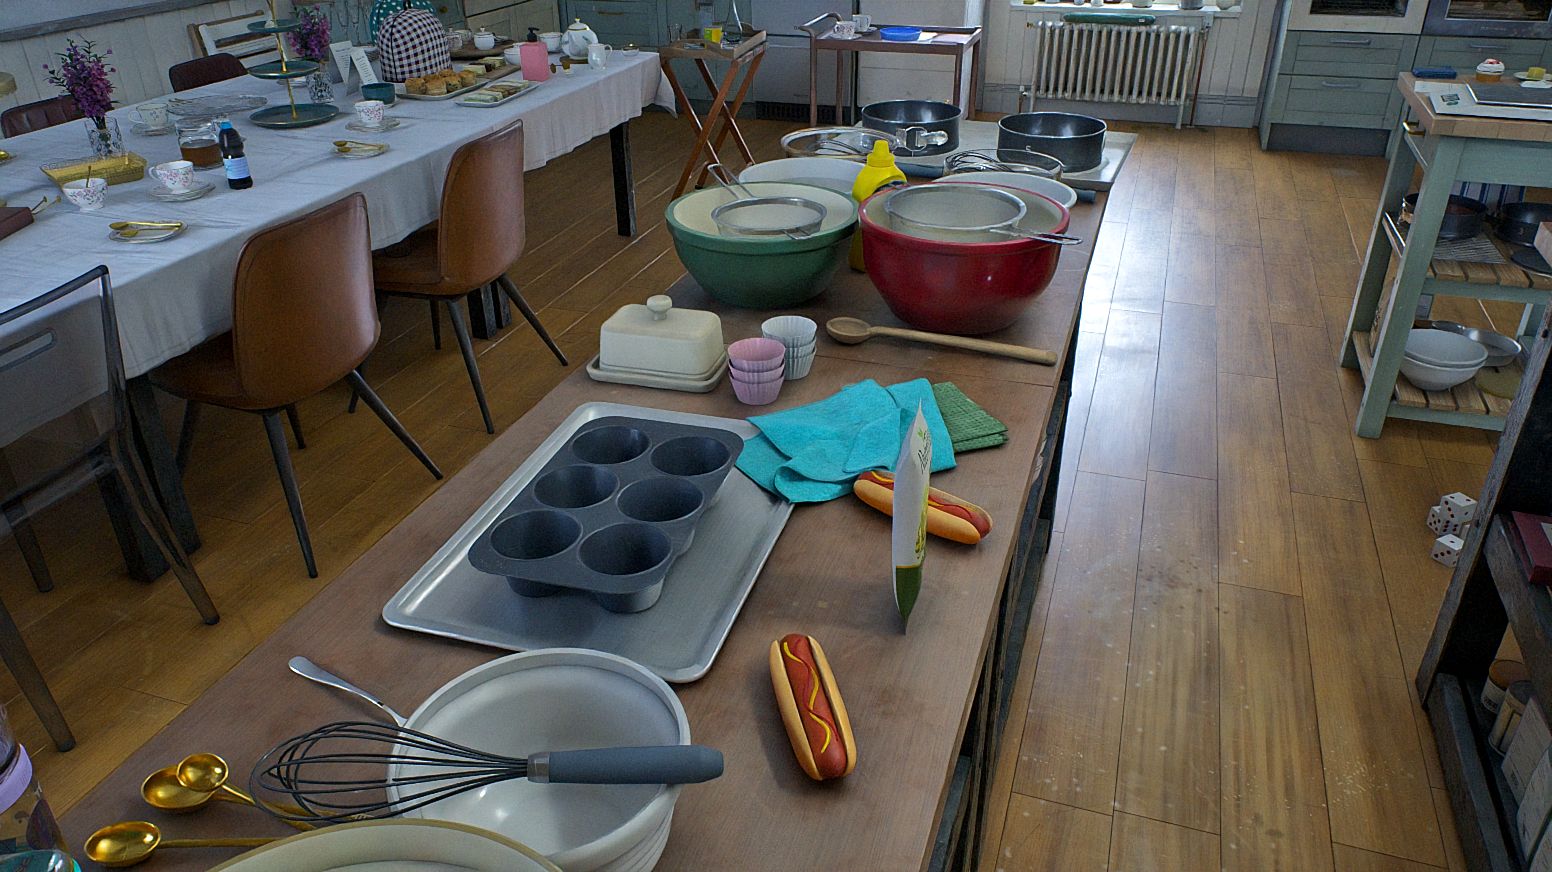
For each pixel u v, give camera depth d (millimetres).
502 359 3712
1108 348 3714
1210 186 5323
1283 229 4753
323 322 2542
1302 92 5665
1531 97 2708
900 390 1315
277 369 2480
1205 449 3110
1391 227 3224
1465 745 1973
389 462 3118
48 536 2815
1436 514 2727
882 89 6322
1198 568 2618
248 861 580
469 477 1180
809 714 817
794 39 6332
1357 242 4594
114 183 2909
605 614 969
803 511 1112
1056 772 2065
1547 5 5290
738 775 804
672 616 965
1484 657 2099
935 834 791
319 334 2541
